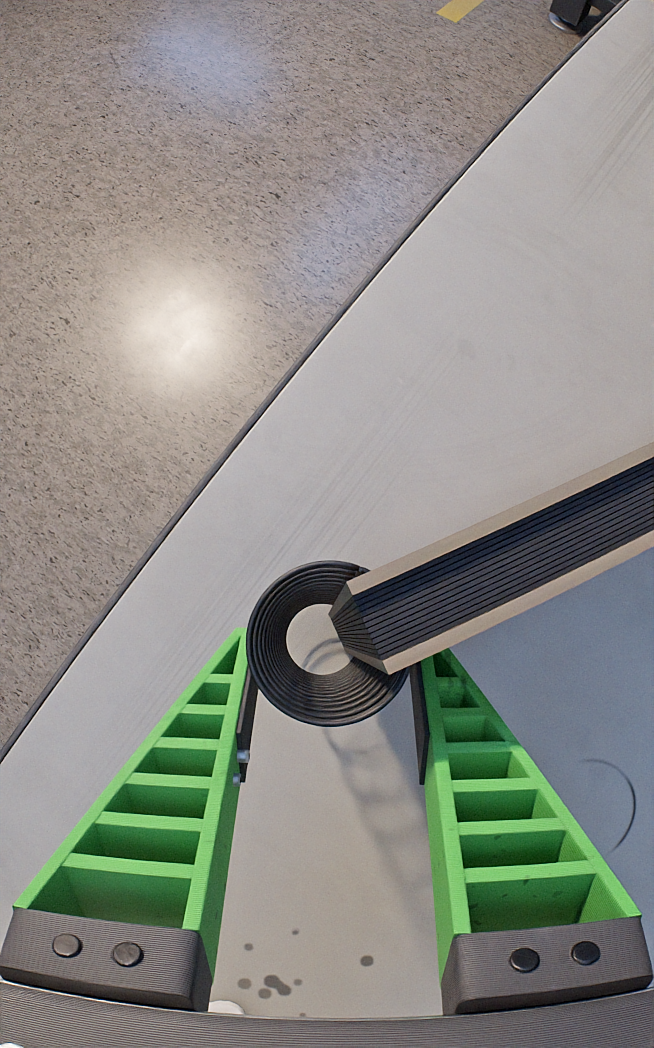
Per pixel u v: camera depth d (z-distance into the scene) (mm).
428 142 1291
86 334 1230
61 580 1174
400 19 1340
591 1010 79
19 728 310
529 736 312
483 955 97
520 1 1361
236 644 172
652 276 342
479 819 132
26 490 1193
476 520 324
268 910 300
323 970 296
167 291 1242
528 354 335
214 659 165
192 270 1248
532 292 339
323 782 308
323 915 300
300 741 311
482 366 334
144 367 1223
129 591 318
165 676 314
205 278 1246
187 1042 77
